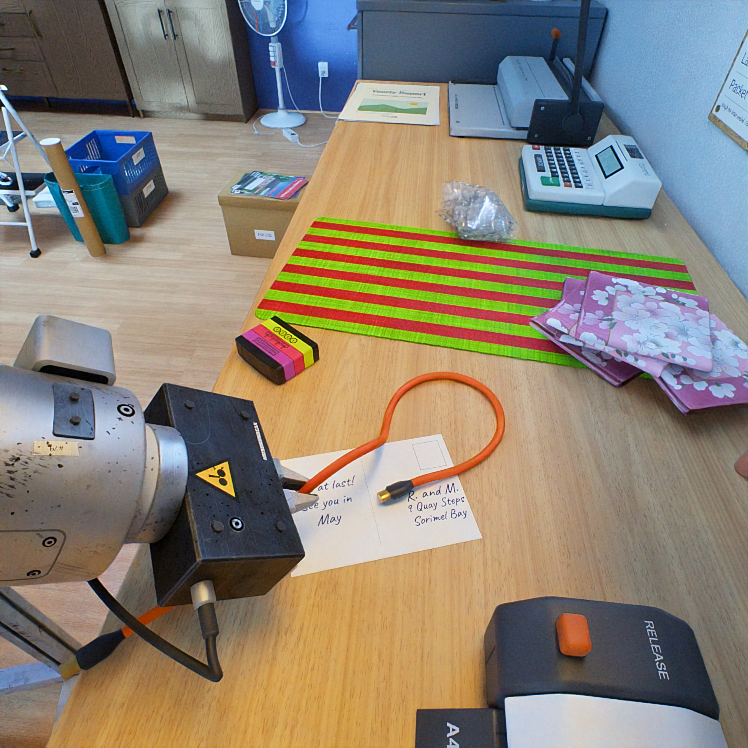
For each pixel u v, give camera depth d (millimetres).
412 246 694
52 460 200
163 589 250
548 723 243
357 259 667
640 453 443
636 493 413
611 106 1162
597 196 745
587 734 235
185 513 252
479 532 385
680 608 346
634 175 726
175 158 3118
